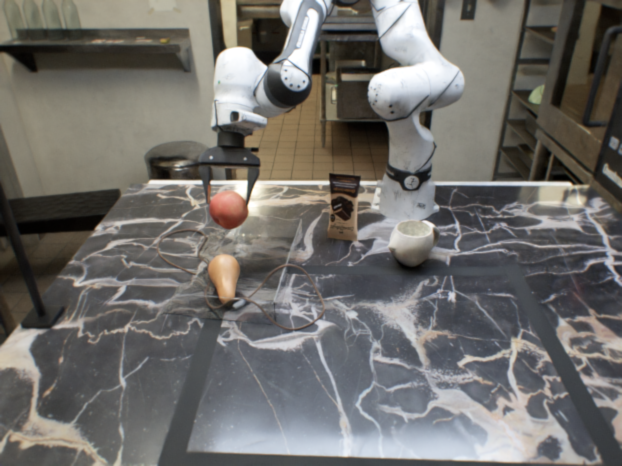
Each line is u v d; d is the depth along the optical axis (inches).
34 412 32.15
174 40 98.73
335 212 48.60
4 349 37.11
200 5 99.77
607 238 50.19
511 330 38.56
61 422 31.47
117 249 48.98
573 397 32.91
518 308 40.84
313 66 279.14
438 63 47.75
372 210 55.55
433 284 43.73
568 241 49.74
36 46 96.09
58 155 116.62
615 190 62.66
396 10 47.17
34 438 30.47
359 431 30.76
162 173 101.05
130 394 33.37
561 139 76.19
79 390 33.70
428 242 44.08
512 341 37.51
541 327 38.81
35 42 97.77
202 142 114.25
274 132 184.77
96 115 111.60
